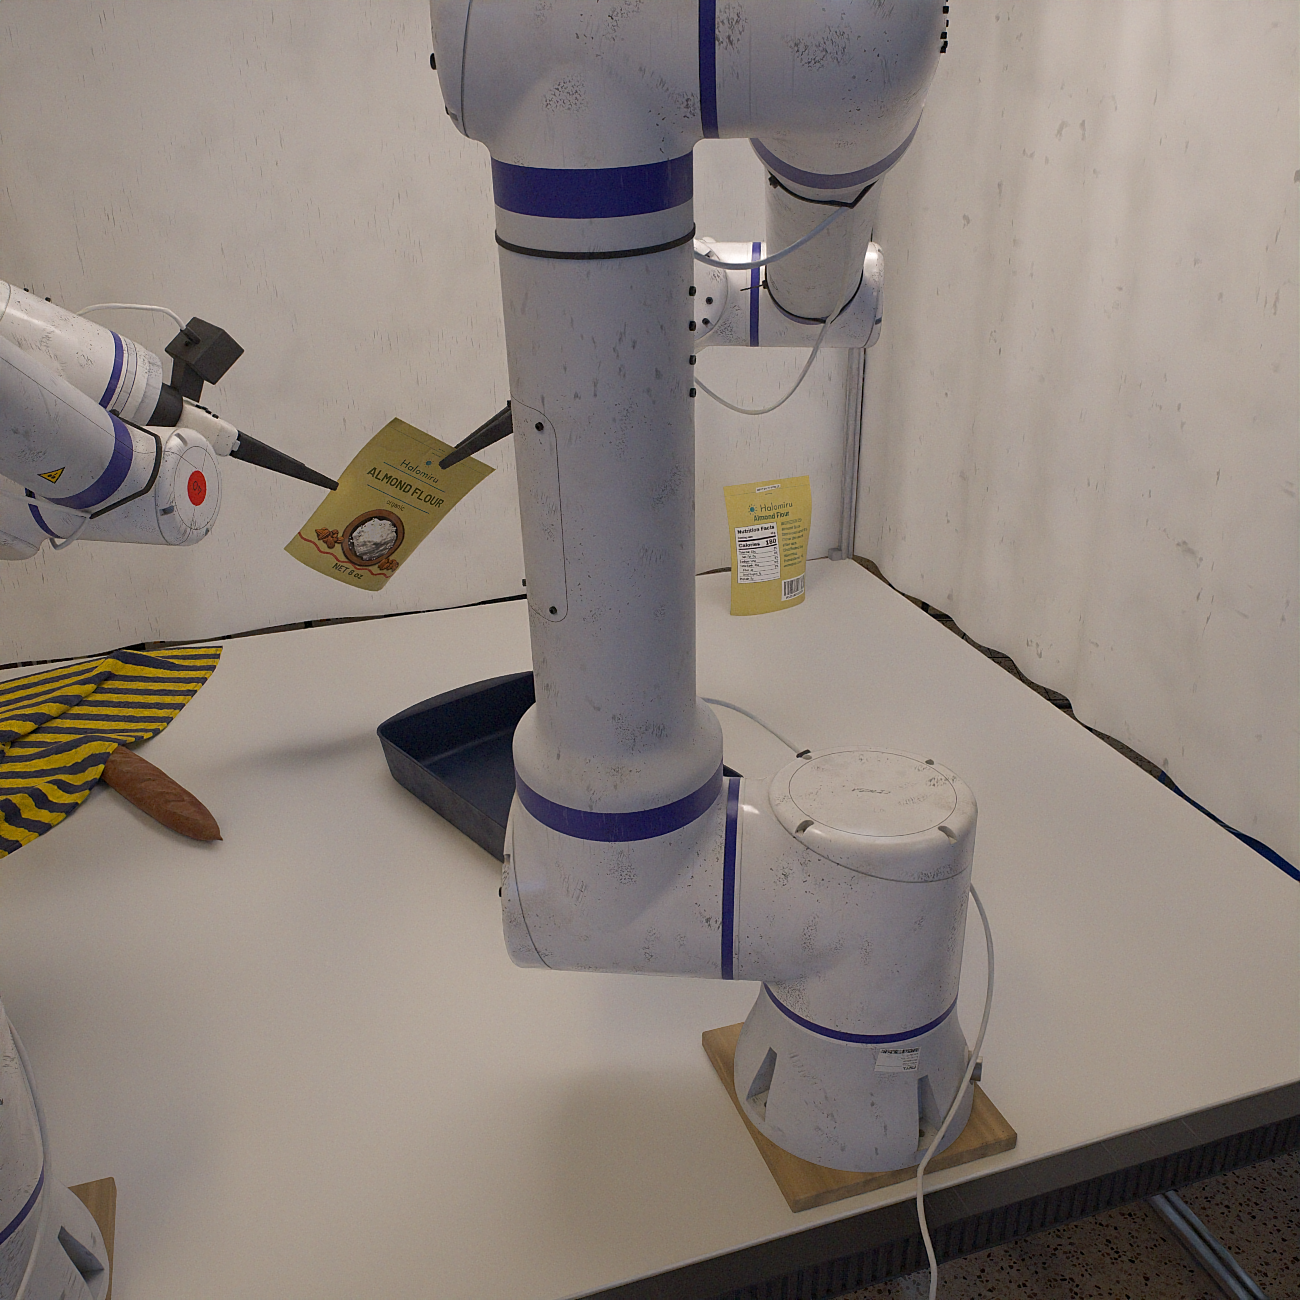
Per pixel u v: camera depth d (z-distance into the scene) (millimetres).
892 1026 964
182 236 1754
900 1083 985
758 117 683
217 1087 1111
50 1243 857
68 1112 1086
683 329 766
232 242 1781
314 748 1662
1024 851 1428
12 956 1278
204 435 1236
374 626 2022
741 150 1965
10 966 1264
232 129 1726
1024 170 1665
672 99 674
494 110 690
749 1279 933
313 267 1832
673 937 947
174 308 1786
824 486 2228
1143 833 1458
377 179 1805
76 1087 1112
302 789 1568
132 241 1740
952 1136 1019
